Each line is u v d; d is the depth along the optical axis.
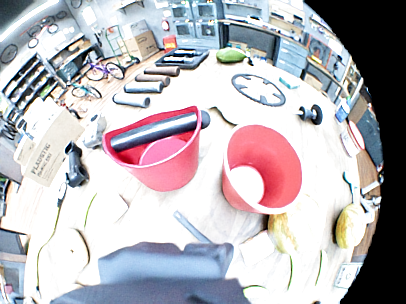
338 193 0.125
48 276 0.186
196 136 0.128
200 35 1.555
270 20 0.693
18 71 1.204
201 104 0.291
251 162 0.194
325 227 0.117
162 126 0.154
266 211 0.097
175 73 0.346
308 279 0.088
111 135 0.168
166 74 0.363
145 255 0.052
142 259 0.051
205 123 0.152
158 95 0.337
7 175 1.456
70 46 2.324
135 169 0.128
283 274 0.120
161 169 0.132
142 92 0.361
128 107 0.343
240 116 0.215
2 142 1.111
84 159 0.301
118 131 0.183
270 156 0.157
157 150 0.252
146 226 0.209
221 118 0.264
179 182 0.188
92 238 0.216
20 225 1.398
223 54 0.323
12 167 1.565
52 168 1.210
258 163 0.185
